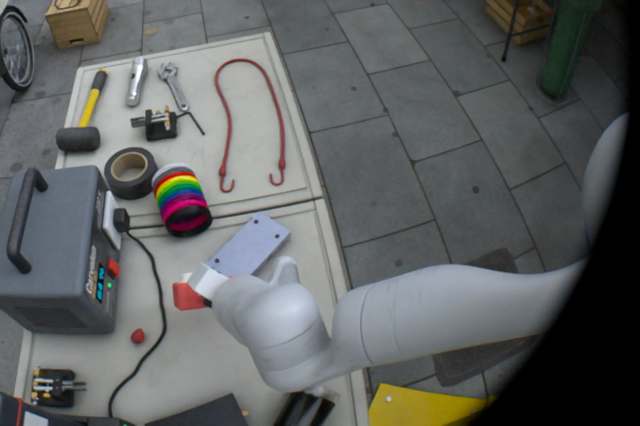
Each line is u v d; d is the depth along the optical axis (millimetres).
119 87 1272
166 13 3017
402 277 244
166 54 1346
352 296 265
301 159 907
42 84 2705
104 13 3122
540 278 141
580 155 1153
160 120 1065
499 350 789
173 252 805
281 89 1099
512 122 1479
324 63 2207
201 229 816
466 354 849
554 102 1433
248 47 1270
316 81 2118
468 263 1108
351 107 1911
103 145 1098
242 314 322
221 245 790
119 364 631
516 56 1762
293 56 2320
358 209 1484
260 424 482
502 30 1951
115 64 1371
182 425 486
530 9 1803
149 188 934
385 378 924
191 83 1207
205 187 916
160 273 772
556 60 1374
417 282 225
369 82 2000
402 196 1452
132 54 2724
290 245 746
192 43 2658
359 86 2001
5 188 2058
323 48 2305
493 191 1280
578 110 1320
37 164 2148
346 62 2164
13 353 1325
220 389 553
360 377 492
